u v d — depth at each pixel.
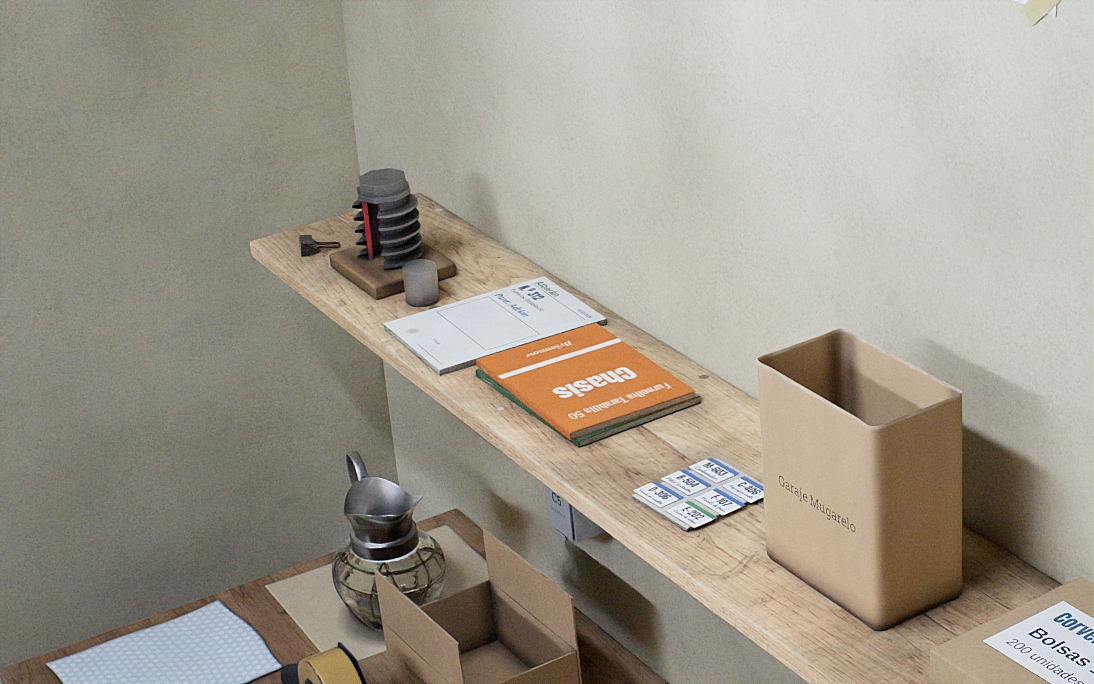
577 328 2.363
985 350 1.895
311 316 2.983
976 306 1.889
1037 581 1.892
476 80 2.581
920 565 1.829
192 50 2.748
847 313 2.058
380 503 2.714
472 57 2.574
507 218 2.610
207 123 2.794
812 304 2.104
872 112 1.939
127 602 2.928
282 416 3.001
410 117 2.770
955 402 1.792
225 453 2.960
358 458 2.718
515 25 2.460
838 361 1.929
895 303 1.989
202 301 2.868
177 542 2.952
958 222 1.878
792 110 2.042
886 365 1.879
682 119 2.211
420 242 2.540
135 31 2.689
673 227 2.285
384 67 2.798
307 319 2.980
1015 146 1.787
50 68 2.630
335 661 2.407
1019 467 1.900
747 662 2.413
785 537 1.907
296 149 2.890
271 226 2.901
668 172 2.263
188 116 2.774
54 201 2.688
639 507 2.032
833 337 1.917
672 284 2.319
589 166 2.402
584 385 2.235
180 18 2.724
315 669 2.393
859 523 1.800
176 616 2.730
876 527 1.783
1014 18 1.744
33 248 2.688
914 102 1.884
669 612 2.539
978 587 1.886
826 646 1.808
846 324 2.064
